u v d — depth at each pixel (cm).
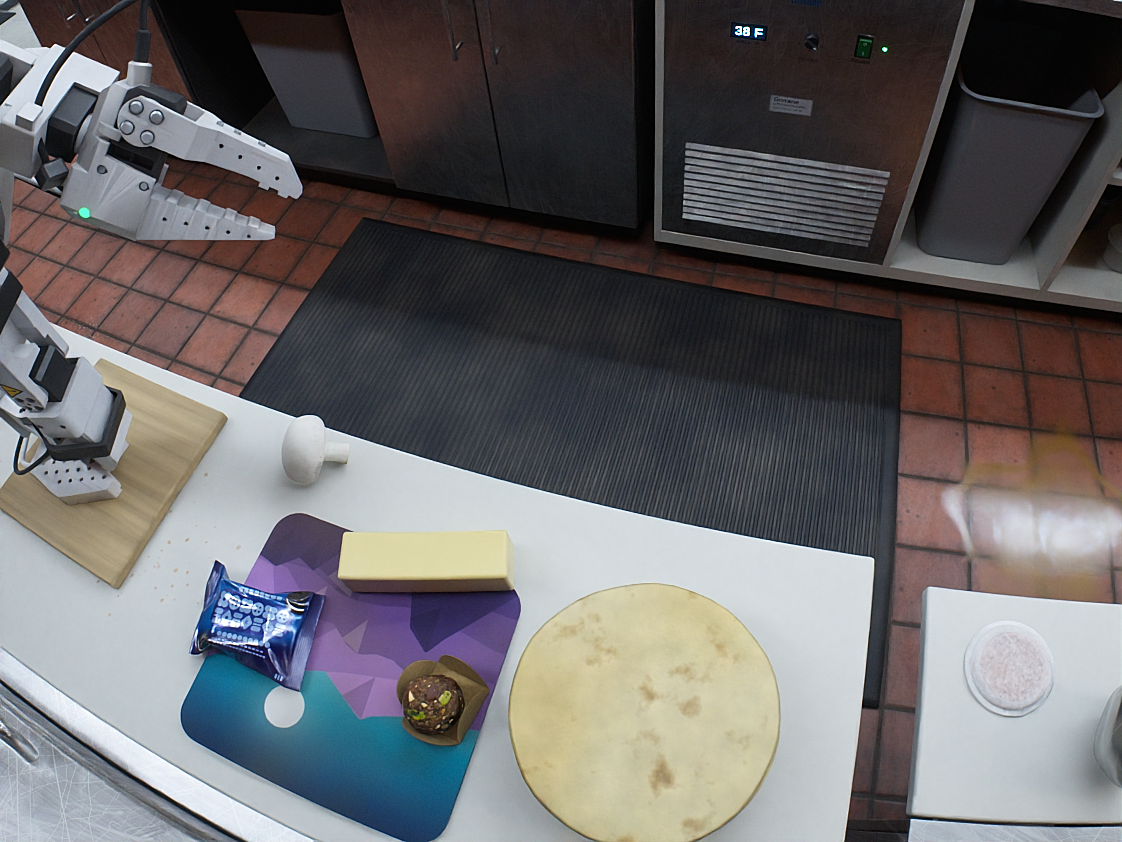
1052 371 153.4
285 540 44.6
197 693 36.1
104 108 27.2
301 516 46.1
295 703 36.3
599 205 175.9
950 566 122.0
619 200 172.9
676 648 35.7
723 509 133.8
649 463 142.1
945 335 163.6
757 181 157.1
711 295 175.1
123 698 35.4
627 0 135.3
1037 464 136.2
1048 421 143.7
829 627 40.2
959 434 143.5
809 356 160.4
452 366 161.1
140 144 27.5
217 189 211.4
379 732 35.4
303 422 47.5
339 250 189.4
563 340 166.2
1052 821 32.0
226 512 46.3
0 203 31.1
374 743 34.9
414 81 163.7
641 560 44.4
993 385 152.0
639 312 171.8
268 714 35.6
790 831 31.2
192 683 36.8
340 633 40.0
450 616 41.2
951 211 154.1
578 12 139.9
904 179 146.0
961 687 39.7
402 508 47.2
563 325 169.5
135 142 27.4
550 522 46.5
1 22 322.9
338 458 48.7
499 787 33.6
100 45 186.0
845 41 128.5
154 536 44.4
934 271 162.3
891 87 132.2
